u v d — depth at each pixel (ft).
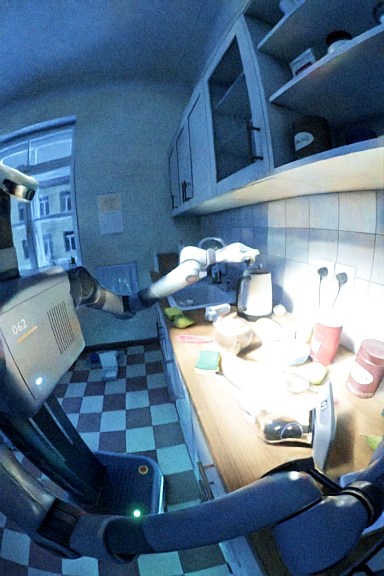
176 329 2.715
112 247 6.315
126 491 1.969
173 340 2.442
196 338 2.395
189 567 1.096
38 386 0.918
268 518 0.326
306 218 2.288
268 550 0.374
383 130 0.882
